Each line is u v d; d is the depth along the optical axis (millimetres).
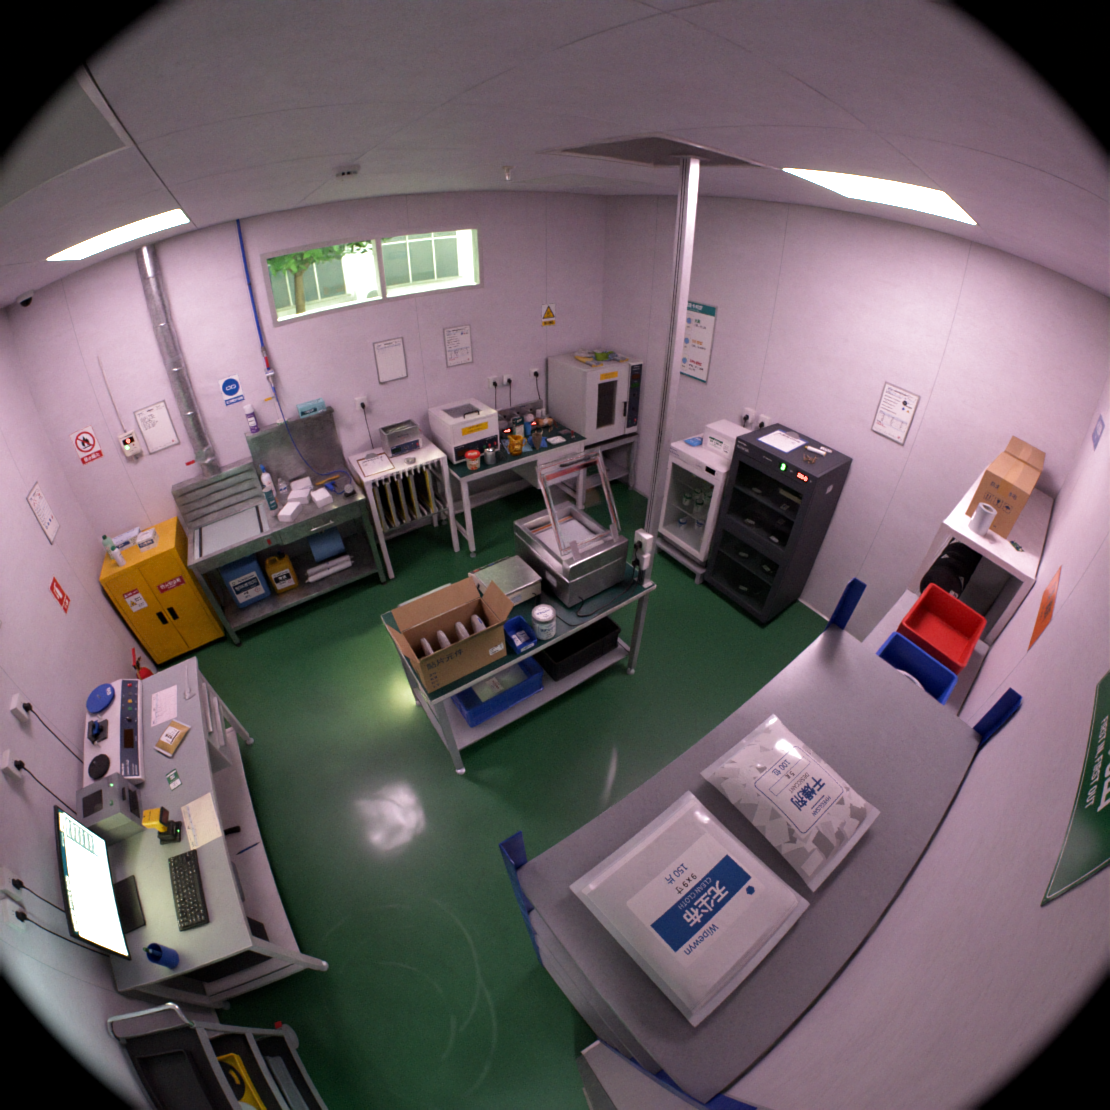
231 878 1269
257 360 2682
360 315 2939
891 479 2528
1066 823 265
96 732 1494
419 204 2706
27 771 1014
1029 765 451
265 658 2998
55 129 200
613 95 669
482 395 3881
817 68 382
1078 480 1214
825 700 864
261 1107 755
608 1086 729
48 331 1695
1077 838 227
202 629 2930
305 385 2978
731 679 2916
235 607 3129
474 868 2028
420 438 3422
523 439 3869
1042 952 162
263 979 1370
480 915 1850
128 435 2333
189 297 2196
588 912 588
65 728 1452
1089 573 634
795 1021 451
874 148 692
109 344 2011
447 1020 1465
